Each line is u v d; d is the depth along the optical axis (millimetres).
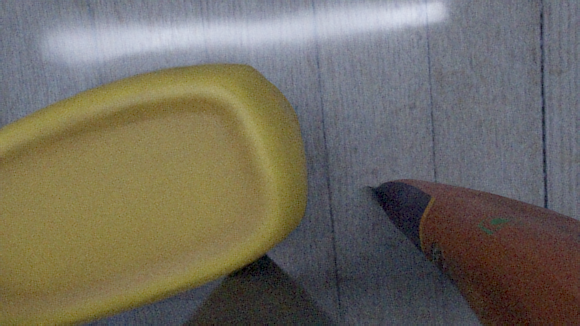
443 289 240
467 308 241
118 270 90
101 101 85
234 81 86
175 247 89
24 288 90
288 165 89
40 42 226
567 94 226
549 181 231
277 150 87
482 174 231
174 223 88
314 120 229
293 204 90
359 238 237
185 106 85
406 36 223
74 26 225
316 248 238
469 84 226
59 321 91
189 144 86
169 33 225
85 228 89
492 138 229
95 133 86
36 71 228
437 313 241
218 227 88
